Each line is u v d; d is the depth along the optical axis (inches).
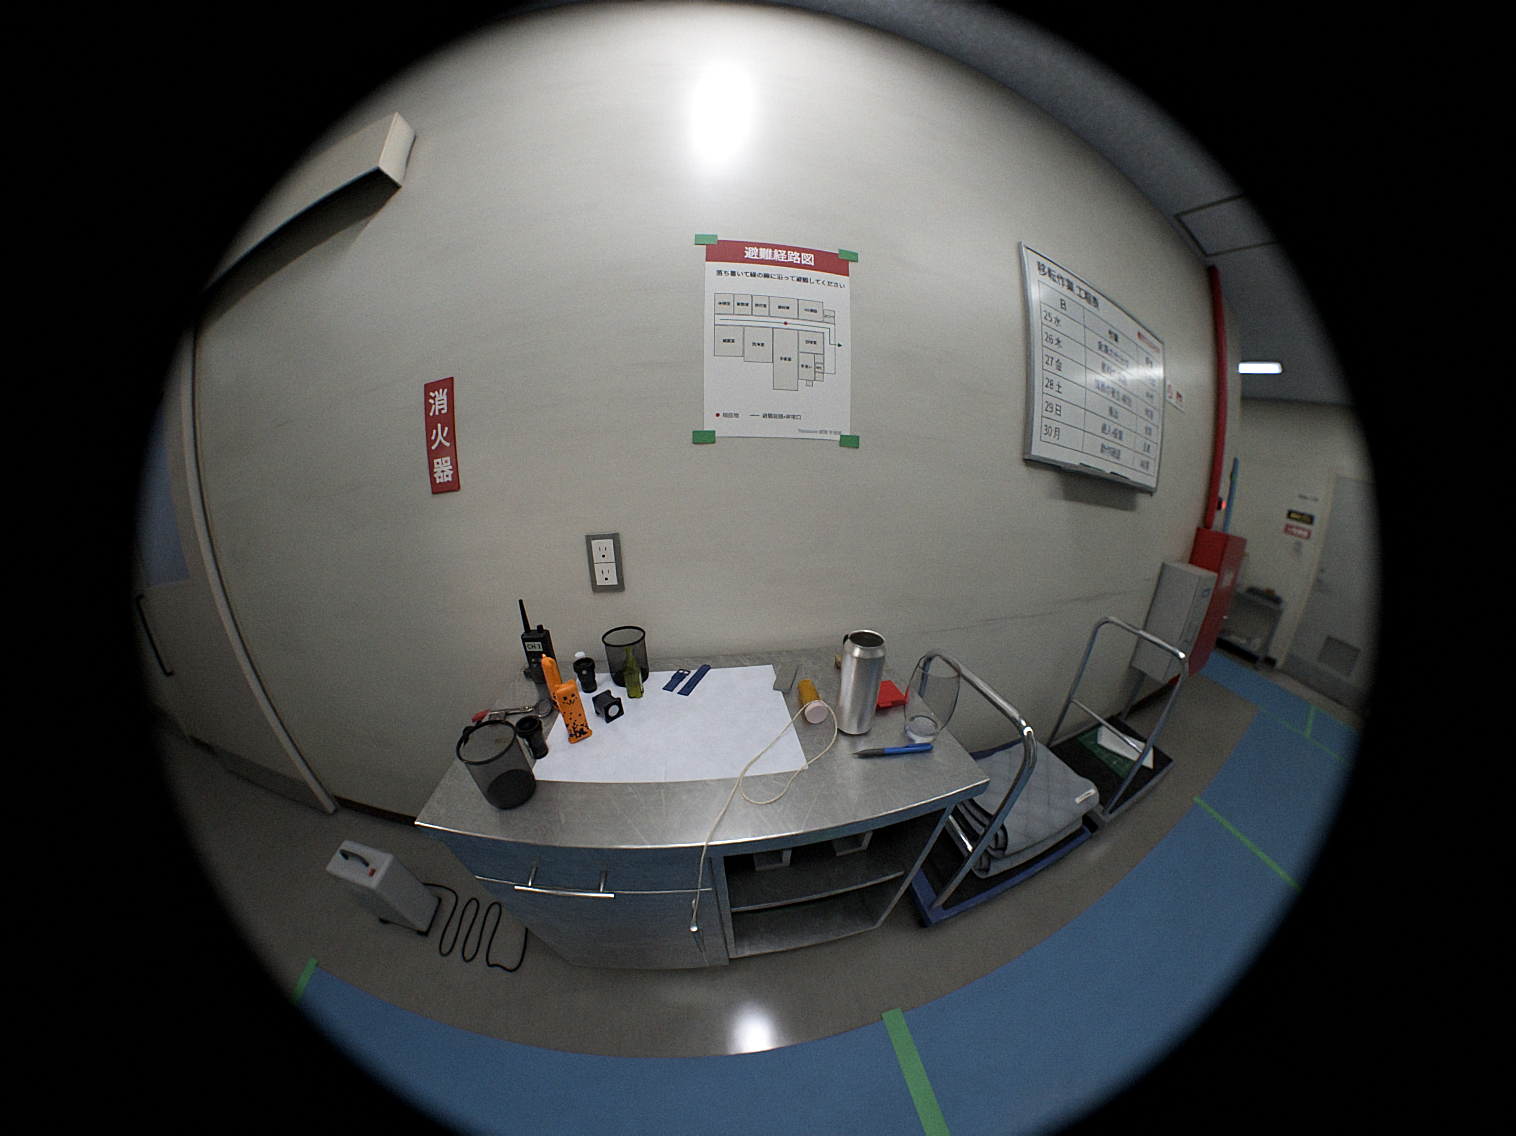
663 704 24.04
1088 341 25.42
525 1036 14.17
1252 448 56.07
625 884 15.63
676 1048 16.54
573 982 21.31
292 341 12.89
